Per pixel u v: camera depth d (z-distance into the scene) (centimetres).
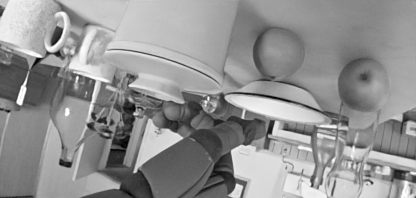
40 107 291.7
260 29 25.6
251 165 275.1
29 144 284.5
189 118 15.1
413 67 20.9
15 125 263.1
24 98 233.5
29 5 28.5
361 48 21.8
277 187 256.7
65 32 32.1
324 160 52.7
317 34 22.5
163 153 10.3
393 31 17.0
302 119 51.2
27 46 29.2
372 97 20.9
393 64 22.1
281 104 53.5
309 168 246.4
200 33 16.8
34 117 285.9
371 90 20.7
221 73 19.6
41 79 248.2
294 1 18.6
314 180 52.9
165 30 16.1
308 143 205.5
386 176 208.0
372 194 210.9
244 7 22.1
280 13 21.1
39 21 29.9
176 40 16.2
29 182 290.1
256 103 54.8
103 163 392.7
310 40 24.2
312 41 24.3
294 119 53.1
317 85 38.1
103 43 38.8
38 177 300.0
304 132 256.7
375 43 19.9
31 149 288.1
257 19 23.6
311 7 18.5
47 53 44.3
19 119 267.0
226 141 11.8
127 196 8.6
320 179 52.4
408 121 190.8
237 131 12.4
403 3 13.5
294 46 22.2
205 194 10.4
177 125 16.1
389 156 171.8
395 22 15.8
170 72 17.2
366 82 21.0
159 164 9.7
